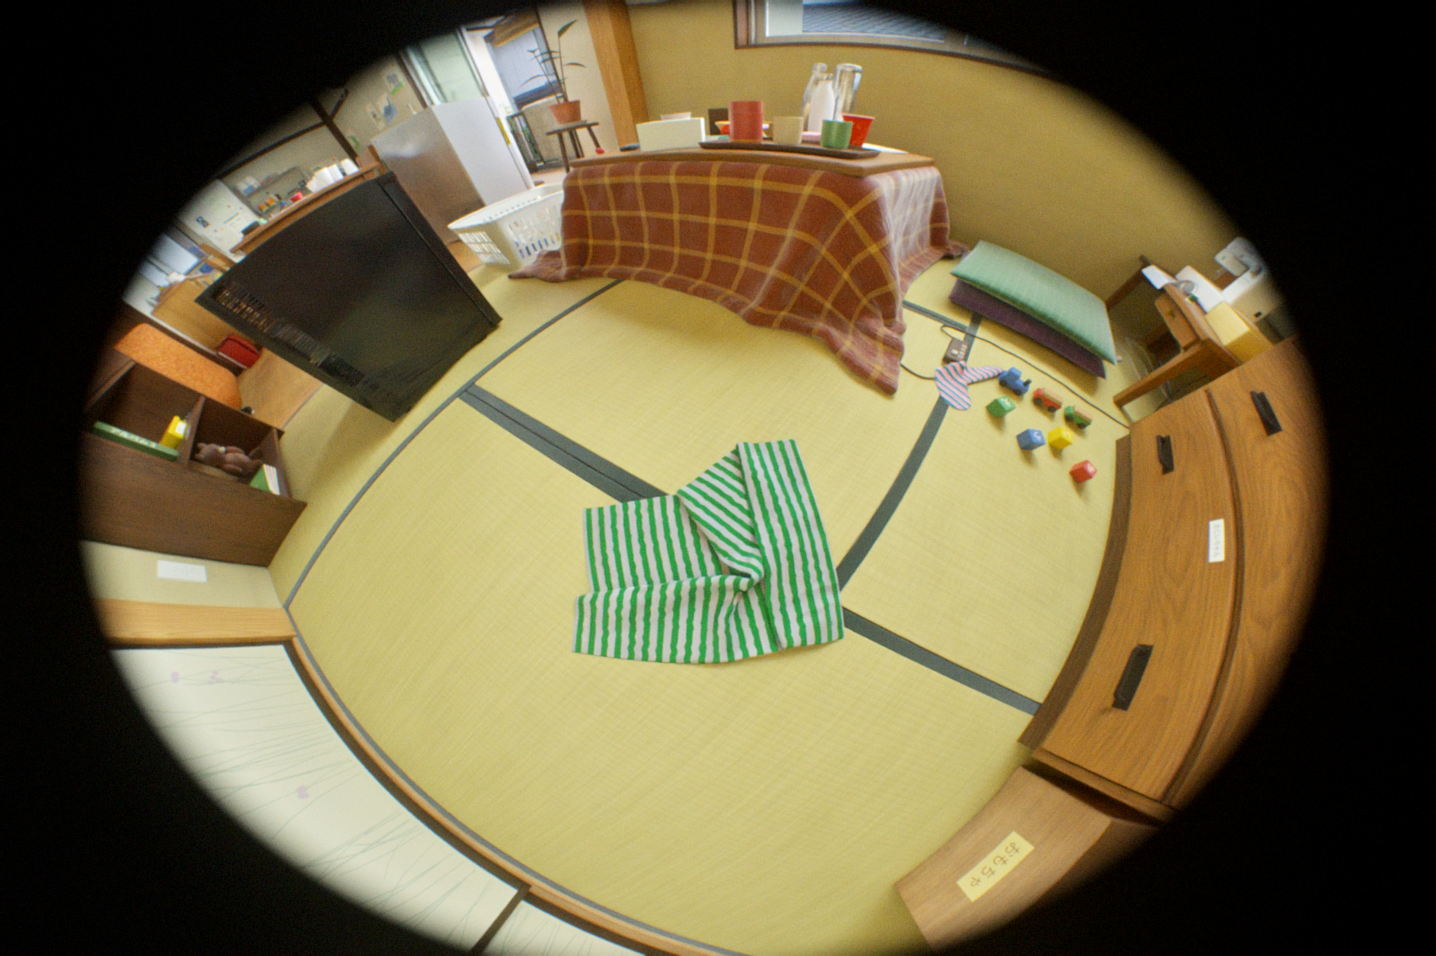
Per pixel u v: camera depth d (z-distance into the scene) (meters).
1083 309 0.512
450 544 0.503
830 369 0.595
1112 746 0.147
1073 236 0.536
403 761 0.328
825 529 0.474
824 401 0.565
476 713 0.381
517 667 0.415
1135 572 0.290
